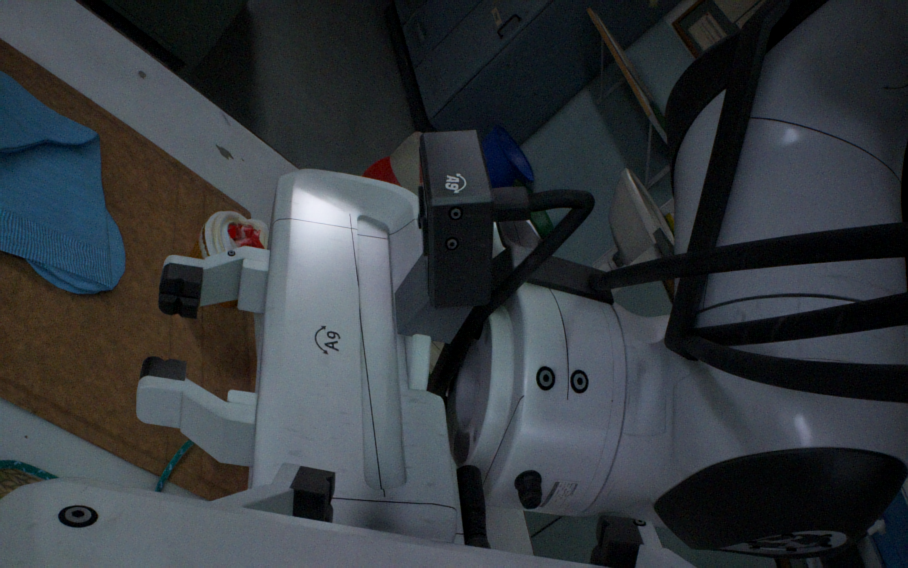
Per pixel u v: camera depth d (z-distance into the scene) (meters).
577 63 3.551
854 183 0.253
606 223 3.313
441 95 3.639
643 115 3.339
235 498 0.191
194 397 0.293
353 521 0.269
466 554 0.163
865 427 0.242
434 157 0.281
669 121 0.313
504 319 0.334
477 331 0.364
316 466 0.278
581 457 0.324
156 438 0.528
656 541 0.201
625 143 3.367
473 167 0.277
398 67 4.085
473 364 0.365
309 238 0.353
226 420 0.290
